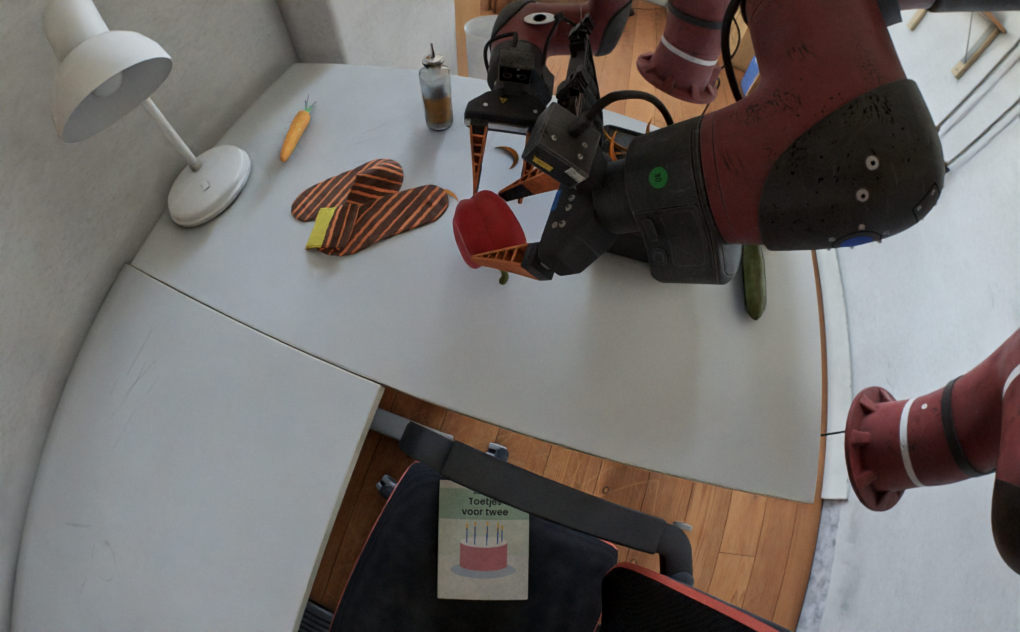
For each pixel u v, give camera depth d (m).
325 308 0.442
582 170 0.213
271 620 0.289
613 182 0.225
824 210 0.120
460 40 1.350
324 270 0.463
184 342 0.417
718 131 0.153
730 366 0.420
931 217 0.714
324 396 0.399
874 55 0.085
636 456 0.378
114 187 0.408
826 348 1.199
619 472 1.037
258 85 0.641
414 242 0.481
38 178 0.269
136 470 0.341
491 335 0.432
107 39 0.175
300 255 0.472
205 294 0.447
